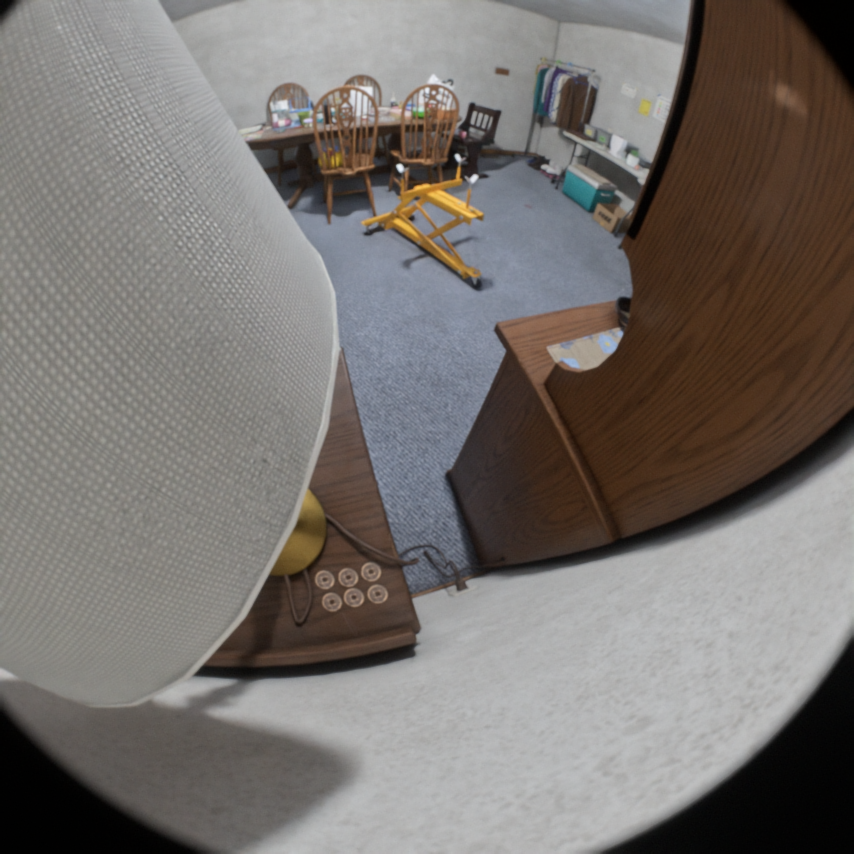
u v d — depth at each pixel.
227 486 0.054
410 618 0.321
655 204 0.239
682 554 0.195
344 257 2.178
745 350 0.176
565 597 0.291
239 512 0.056
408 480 1.274
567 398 0.476
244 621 0.300
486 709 0.111
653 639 0.100
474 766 0.057
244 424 0.059
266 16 1.795
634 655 0.096
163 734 0.064
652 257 0.266
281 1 1.695
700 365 0.232
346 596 0.335
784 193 0.095
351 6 1.956
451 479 1.237
